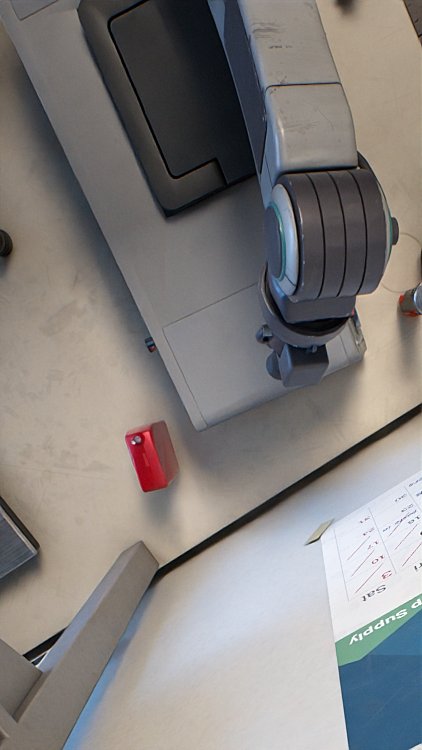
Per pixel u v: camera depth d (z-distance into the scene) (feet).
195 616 2.377
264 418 2.916
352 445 2.985
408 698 1.178
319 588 1.900
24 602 3.197
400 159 2.559
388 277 2.721
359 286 1.510
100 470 2.967
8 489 2.978
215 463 2.983
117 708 2.025
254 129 1.525
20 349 2.752
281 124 1.406
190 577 2.930
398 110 2.496
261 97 1.437
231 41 1.537
